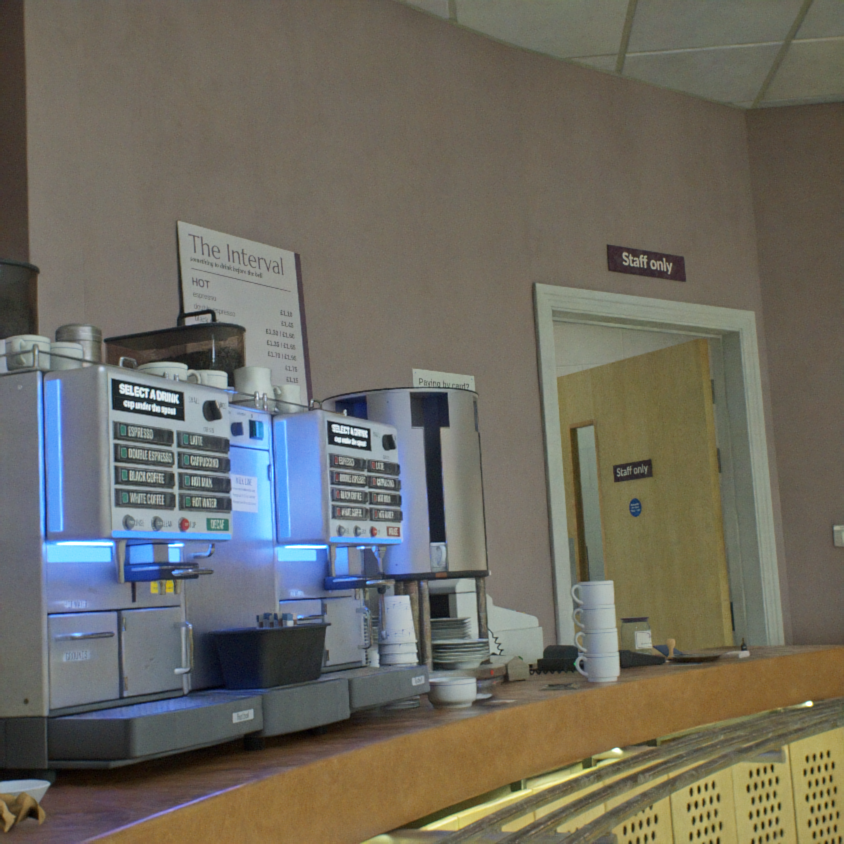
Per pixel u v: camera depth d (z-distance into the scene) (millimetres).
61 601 1798
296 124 3865
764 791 3513
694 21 4607
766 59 4982
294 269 3764
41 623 1760
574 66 4922
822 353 5374
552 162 4782
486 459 4354
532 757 2536
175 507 1872
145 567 1884
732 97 5359
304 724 2060
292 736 2190
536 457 4534
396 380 4080
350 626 2545
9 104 2825
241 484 2242
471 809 2461
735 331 5303
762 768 3521
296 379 3684
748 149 5497
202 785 1659
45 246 2806
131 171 3281
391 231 4152
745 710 3371
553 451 4564
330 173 3962
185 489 1909
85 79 3176
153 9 3423
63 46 2927
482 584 3123
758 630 5179
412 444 2962
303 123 3891
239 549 2216
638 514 5691
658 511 5585
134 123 3311
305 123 3899
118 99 3270
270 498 2325
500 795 2692
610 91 5025
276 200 3753
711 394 5390
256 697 1956
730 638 5260
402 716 2433
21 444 1801
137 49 3353
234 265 3552
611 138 4993
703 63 4986
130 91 3312
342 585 2430
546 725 2603
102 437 1759
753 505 5217
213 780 1700
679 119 5252
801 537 5290
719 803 3341
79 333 1991
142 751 1699
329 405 3067
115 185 3226
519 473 4463
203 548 2119
